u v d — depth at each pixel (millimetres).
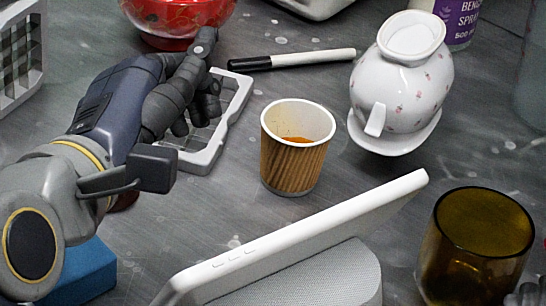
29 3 848
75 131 655
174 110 678
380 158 887
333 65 993
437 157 896
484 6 1086
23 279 544
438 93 820
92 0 1044
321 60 985
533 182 882
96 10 1029
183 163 841
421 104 807
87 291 712
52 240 566
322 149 805
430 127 856
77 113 686
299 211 822
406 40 827
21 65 884
